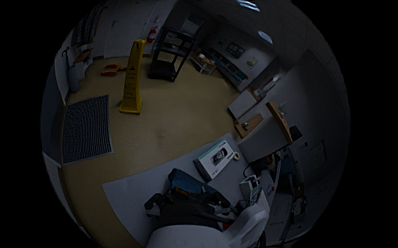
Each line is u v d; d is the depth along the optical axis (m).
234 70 3.819
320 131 0.710
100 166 0.616
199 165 0.409
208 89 2.619
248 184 0.420
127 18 0.816
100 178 0.550
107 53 1.288
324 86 0.457
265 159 0.783
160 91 1.656
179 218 0.060
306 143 0.999
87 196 0.315
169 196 0.138
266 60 2.716
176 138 1.310
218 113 2.167
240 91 4.050
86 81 0.862
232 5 1.063
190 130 1.507
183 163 0.408
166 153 1.123
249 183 0.421
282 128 0.397
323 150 0.605
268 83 5.100
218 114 2.144
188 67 2.928
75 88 0.617
